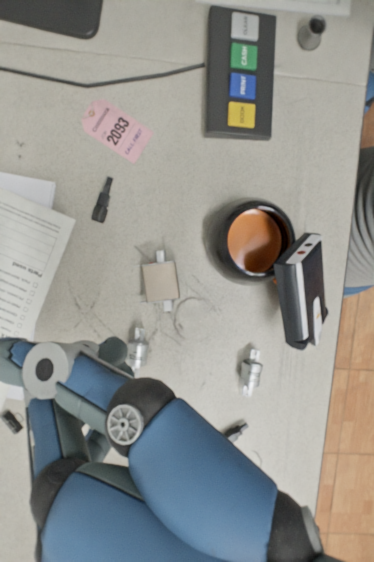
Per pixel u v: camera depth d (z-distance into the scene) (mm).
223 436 147
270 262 444
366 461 1489
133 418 141
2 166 421
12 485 462
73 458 153
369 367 1446
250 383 440
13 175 414
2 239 420
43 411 182
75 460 152
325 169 449
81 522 125
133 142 428
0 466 459
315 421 483
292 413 480
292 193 449
